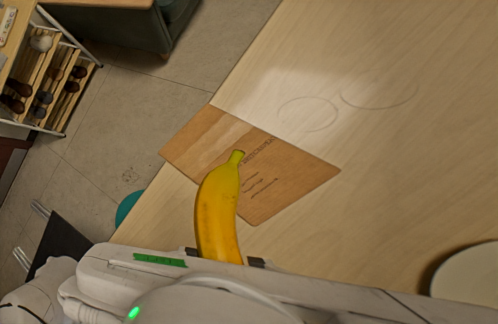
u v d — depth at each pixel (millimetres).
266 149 351
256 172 356
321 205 309
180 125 1059
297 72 341
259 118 365
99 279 137
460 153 244
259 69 373
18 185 1918
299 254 318
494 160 231
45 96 1315
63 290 148
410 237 259
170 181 450
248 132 370
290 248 325
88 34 1258
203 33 1035
